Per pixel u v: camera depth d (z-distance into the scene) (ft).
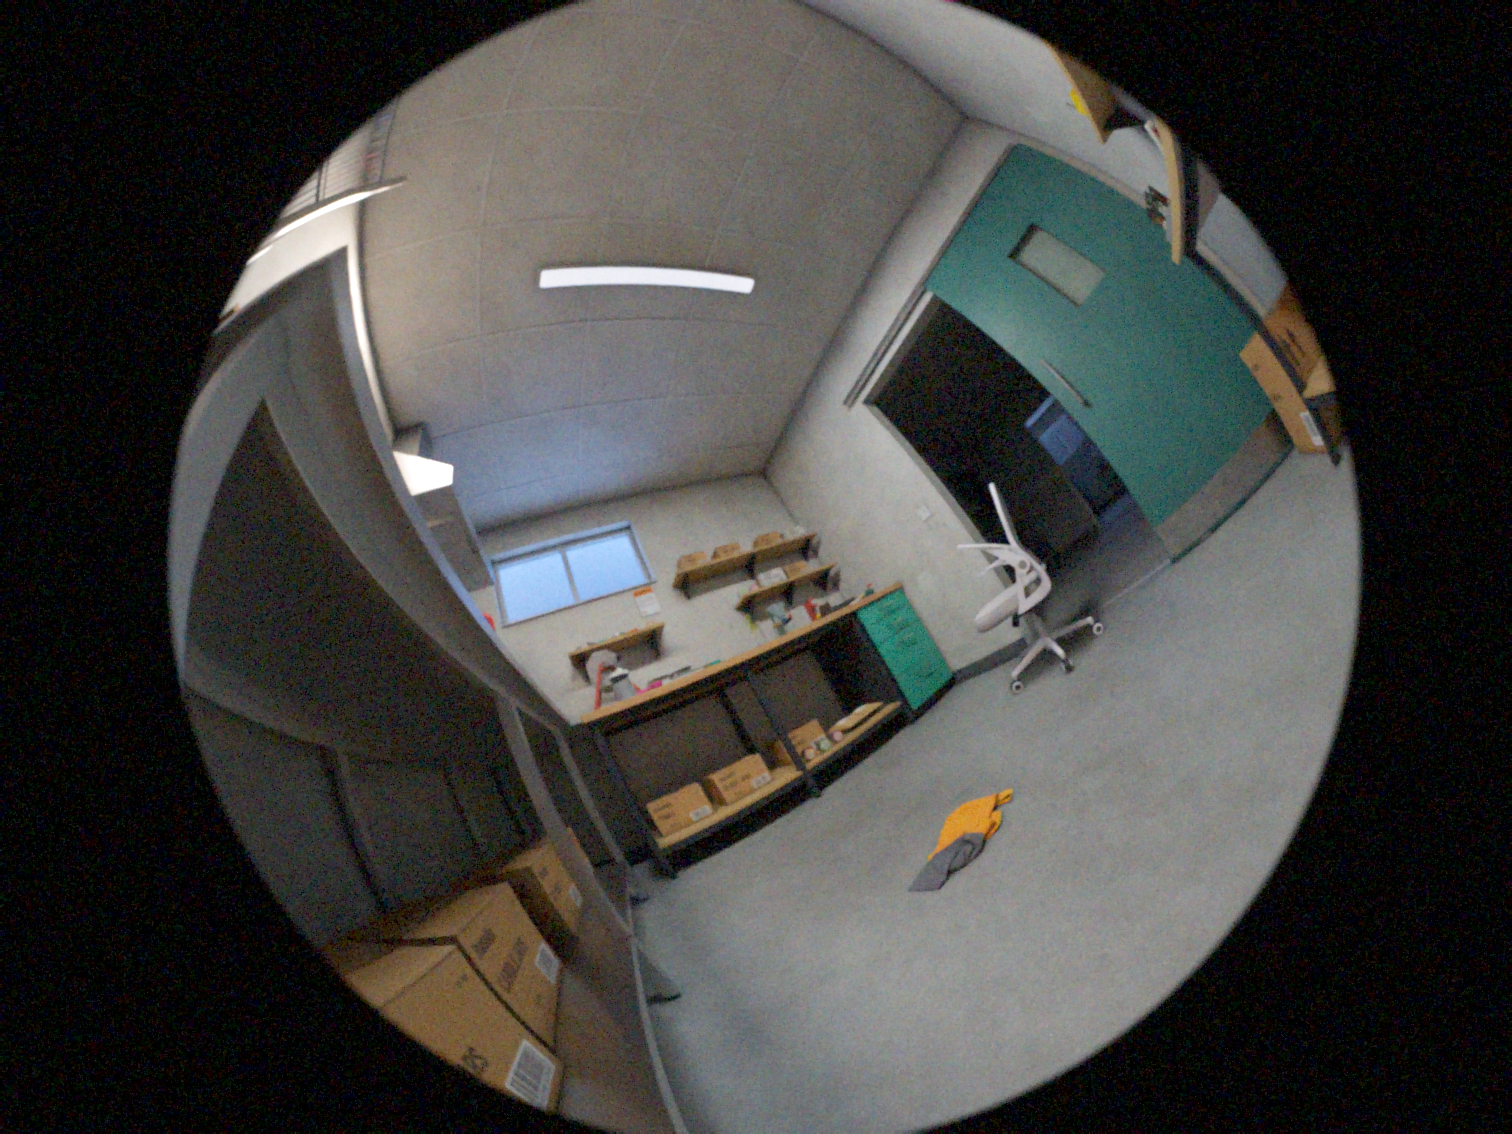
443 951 0.371
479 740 3.239
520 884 1.645
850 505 9.612
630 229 3.977
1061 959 0.525
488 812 4.106
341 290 0.230
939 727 5.731
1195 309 1.703
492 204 2.372
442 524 3.639
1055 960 0.544
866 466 8.810
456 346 3.970
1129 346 3.074
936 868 1.959
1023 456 16.327
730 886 3.337
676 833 4.824
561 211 3.120
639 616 8.356
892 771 4.995
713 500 10.988
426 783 2.710
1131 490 3.860
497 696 2.053
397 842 1.505
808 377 9.273
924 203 4.802
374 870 0.881
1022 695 4.437
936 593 8.047
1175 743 1.183
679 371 7.240
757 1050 0.666
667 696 5.759
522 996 0.517
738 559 9.485
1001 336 4.925
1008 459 17.129
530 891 1.644
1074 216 2.598
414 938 0.385
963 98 1.961
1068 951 0.543
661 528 9.838
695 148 3.015
